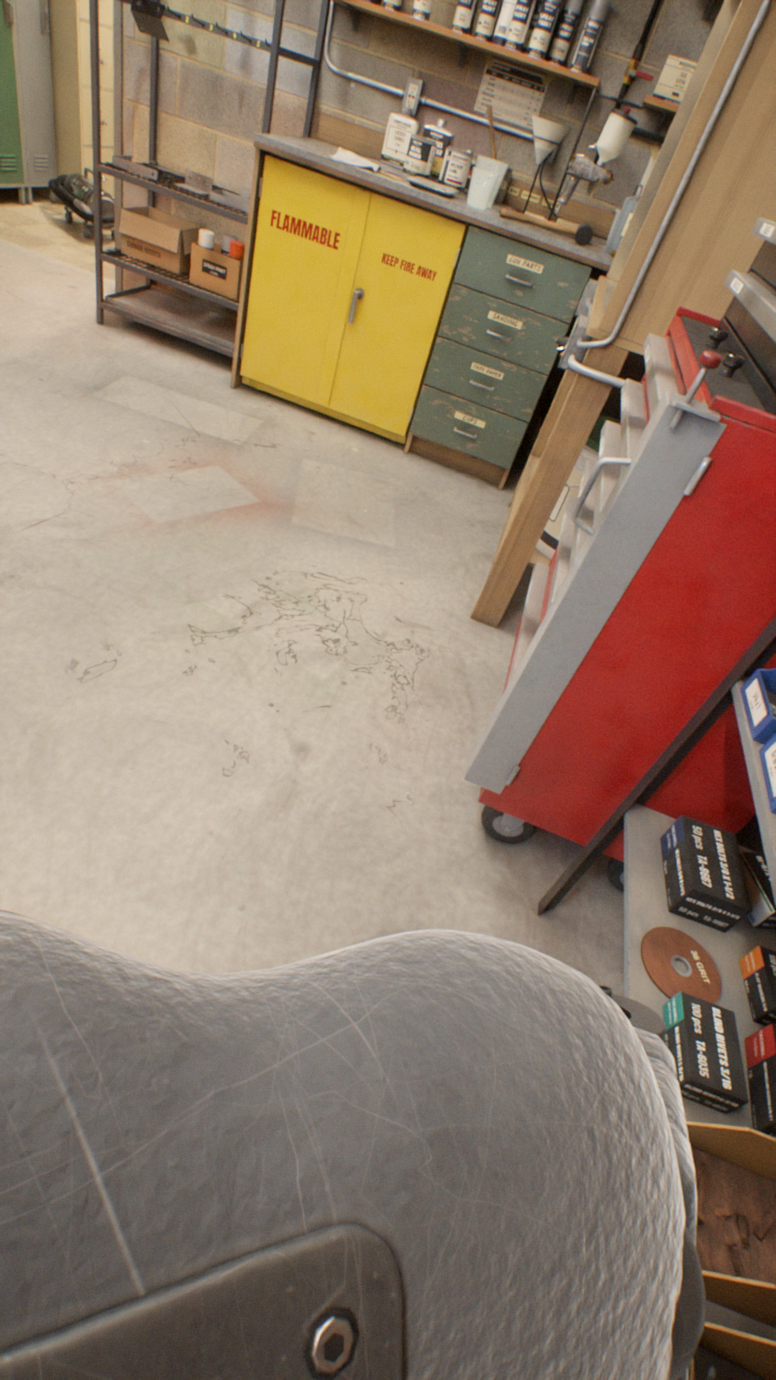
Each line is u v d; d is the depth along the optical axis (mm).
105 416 2453
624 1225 52
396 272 2498
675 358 1165
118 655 1581
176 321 3093
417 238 2414
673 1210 57
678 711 1059
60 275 3481
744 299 1032
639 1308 52
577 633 1028
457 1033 51
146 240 2898
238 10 2636
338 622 1891
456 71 2551
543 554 1999
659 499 875
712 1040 794
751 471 825
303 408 2983
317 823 1373
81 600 1690
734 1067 776
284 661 1713
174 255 2920
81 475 2119
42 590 1681
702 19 2282
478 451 2780
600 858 1494
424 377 2731
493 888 1364
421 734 1642
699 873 957
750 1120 782
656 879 1015
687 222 1360
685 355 1055
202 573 1900
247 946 1151
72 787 1292
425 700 1739
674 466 845
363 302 2593
